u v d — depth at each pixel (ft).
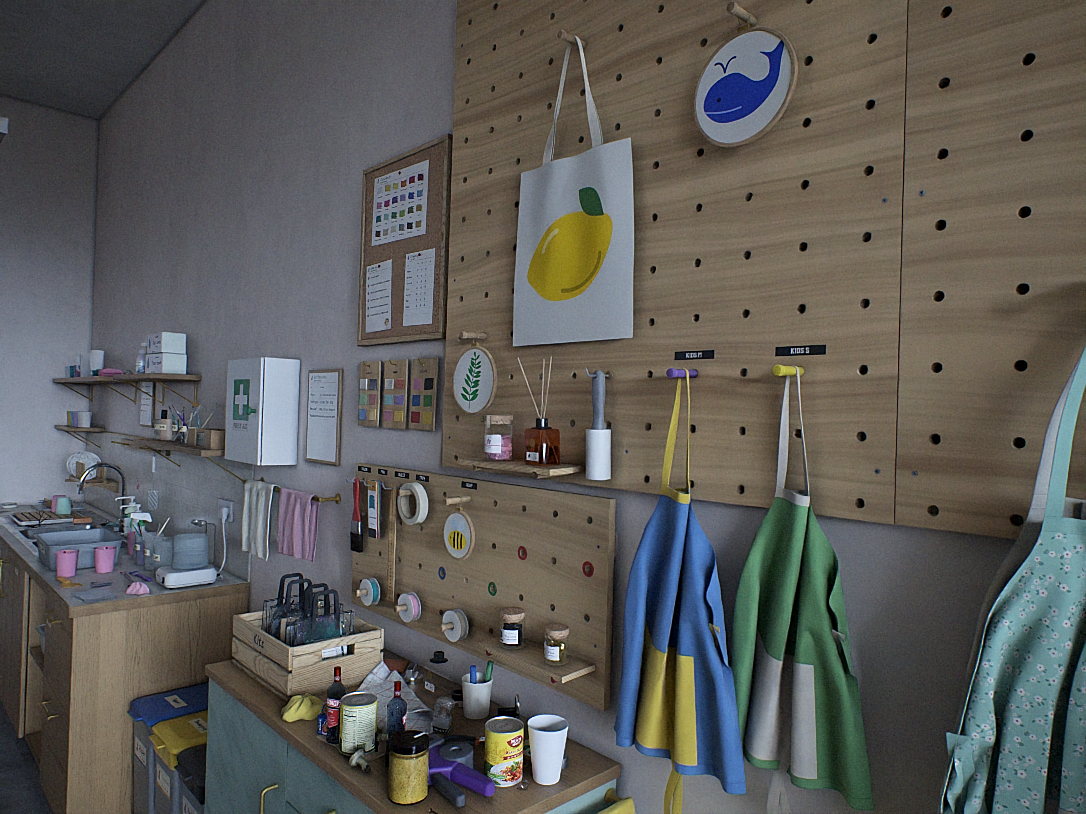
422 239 6.781
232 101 10.547
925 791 3.535
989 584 3.362
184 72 12.197
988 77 3.314
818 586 3.711
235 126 10.432
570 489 5.346
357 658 6.149
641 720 4.428
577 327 5.041
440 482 6.321
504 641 5.228
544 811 4.412
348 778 4.608
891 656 3.669
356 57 7.891
